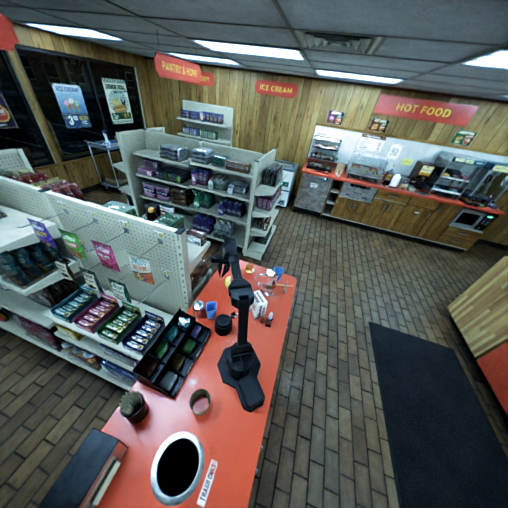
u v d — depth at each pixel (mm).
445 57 1516
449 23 988
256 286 1467
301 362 1938
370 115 3792
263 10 1156
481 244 4349
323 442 1497
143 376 884
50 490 581
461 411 1762
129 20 1766
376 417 1658
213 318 1214
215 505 674
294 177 4571
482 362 1992
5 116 2852
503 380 1783
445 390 1884
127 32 2263
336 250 3520
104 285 1605
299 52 1945
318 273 2986
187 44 2439
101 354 1406
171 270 1212
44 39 2950
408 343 2231
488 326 2036
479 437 1629
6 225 1232
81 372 1667
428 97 3431
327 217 4435
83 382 1615
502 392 1764
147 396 884
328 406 1680
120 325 1334
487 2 780
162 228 1036
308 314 2387
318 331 2224
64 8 1696
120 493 671
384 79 2803
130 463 726
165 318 1458
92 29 2343
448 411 1750
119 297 1239
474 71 1771
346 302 2603
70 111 3542
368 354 2080
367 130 3926
